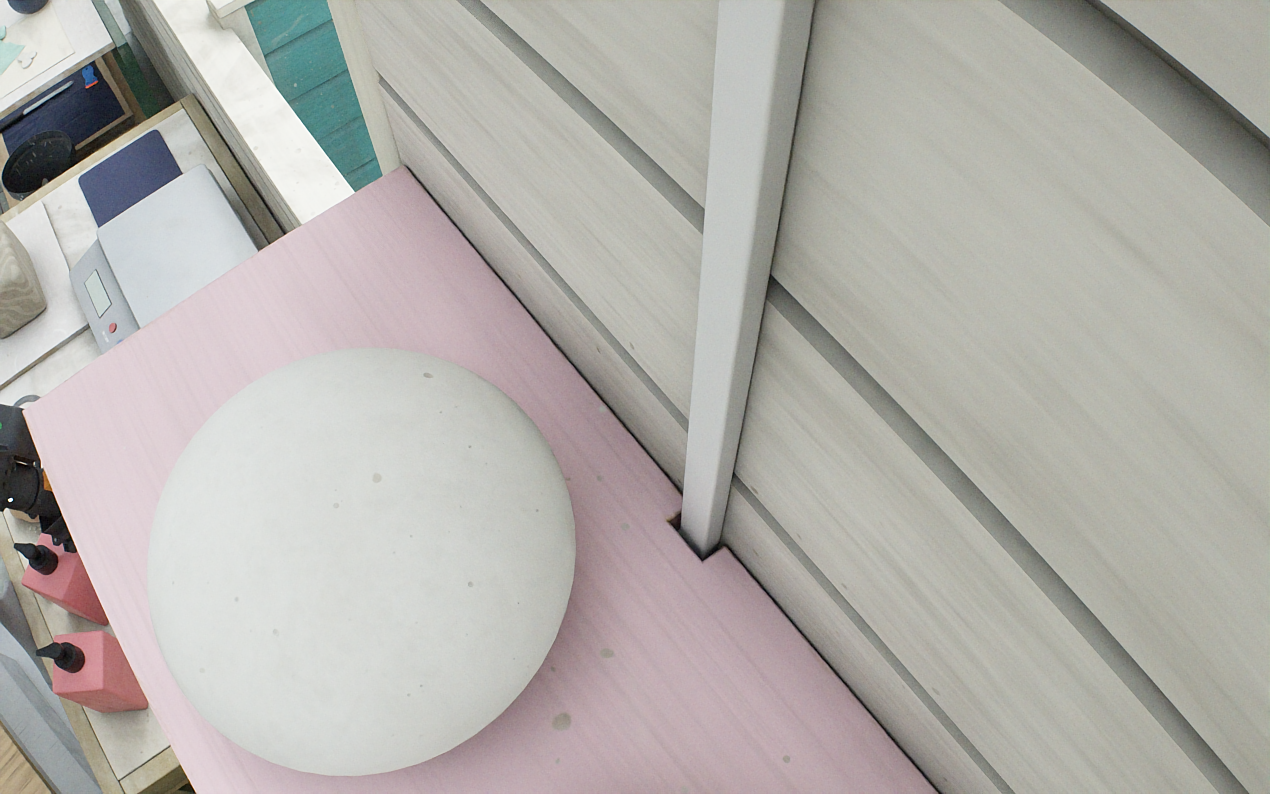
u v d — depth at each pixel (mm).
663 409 369
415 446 334
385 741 303
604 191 294
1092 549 182
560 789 351
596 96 259
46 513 1046
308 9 1474
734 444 316
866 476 254
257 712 302
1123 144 122
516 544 327
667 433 382
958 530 227
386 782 352
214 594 310
